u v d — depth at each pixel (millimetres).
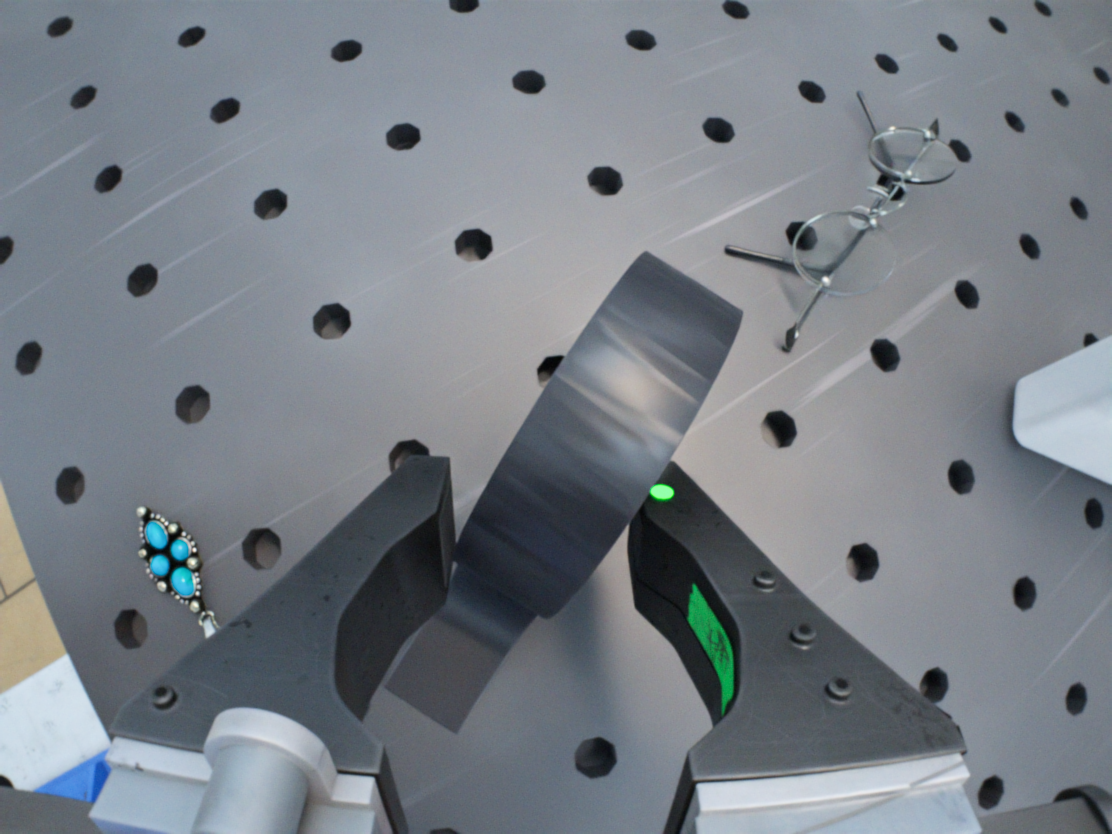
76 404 186
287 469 189
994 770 189
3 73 211
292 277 203
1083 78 275
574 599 190
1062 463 218
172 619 175
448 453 195
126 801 71
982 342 225
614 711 183
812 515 203
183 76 217
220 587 179
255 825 61
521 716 180
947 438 214
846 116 242
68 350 189
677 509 132
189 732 80
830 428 210
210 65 219
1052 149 257
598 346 118
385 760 83
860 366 216
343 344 200
